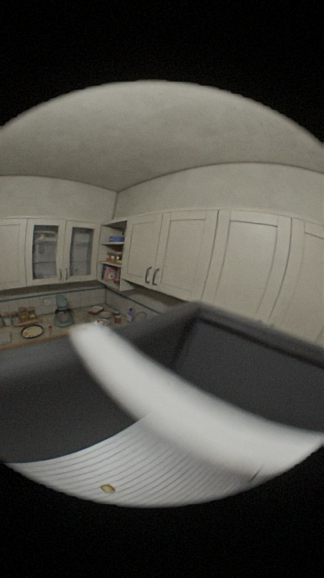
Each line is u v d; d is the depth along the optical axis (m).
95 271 1.663
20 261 0.987
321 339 0.326
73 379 0.175
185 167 0.905
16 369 0.085
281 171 0.403
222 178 0.764
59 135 0.301
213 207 0.639
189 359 0.434
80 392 0.193
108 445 0.352
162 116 0.246
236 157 0.542
